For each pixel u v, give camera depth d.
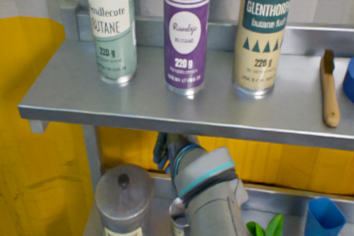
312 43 0.531
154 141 0.806
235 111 0.438
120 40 0.453
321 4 0.586
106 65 0.472
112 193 0.654
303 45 0.535
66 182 0.927
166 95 0.466
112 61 0.467
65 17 0.567
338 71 0.506
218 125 0.421
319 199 0.690
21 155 0.841
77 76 0.502
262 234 0.683
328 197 0.741
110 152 0.794
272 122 0.422
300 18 0.607
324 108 0.428
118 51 0.460
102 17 0.435
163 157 0.582
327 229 0.636
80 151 0.845
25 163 0.856
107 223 0.641
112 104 0.451
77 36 0.582
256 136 0.422
